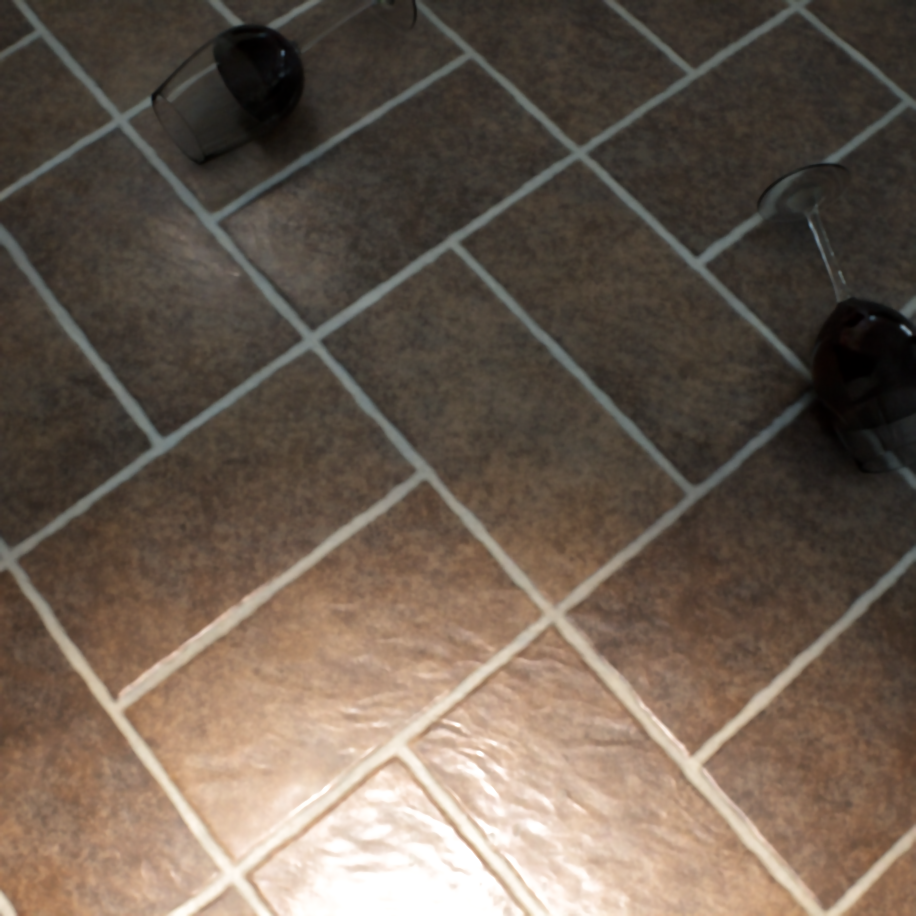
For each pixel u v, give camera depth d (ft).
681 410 2.274
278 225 2.427
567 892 1.923
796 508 2.197
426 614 2.111
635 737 2.028
